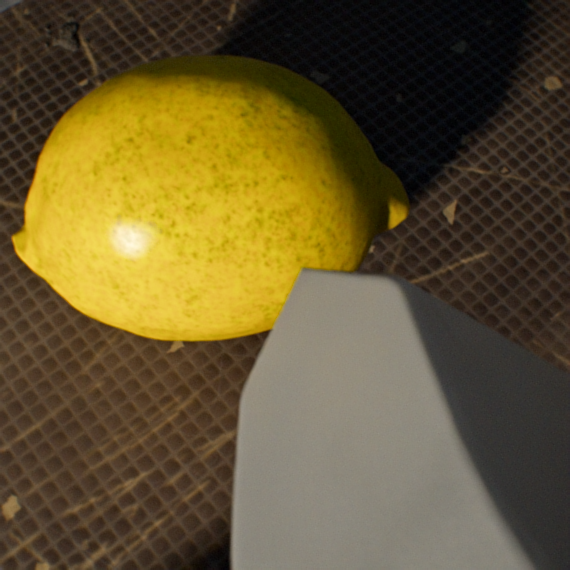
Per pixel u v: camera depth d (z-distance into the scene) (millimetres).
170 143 178
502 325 239
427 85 284
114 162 178
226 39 289
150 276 182
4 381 222
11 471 209
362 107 277
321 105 194
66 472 210
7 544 200
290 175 181
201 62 195
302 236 185
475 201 261
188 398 223
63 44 283
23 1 294
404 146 270
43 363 225
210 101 182
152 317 190
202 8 296
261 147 180
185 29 290
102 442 215
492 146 272
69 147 185
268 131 182
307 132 187
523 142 274
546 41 300
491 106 281
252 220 179
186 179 176
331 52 289
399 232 253
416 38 295
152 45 286
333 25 296
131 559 201
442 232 254
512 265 250
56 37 285
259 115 183
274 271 186
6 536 201
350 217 193
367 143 205
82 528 204
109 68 279
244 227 179
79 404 220
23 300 234
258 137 181
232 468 214
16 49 282
